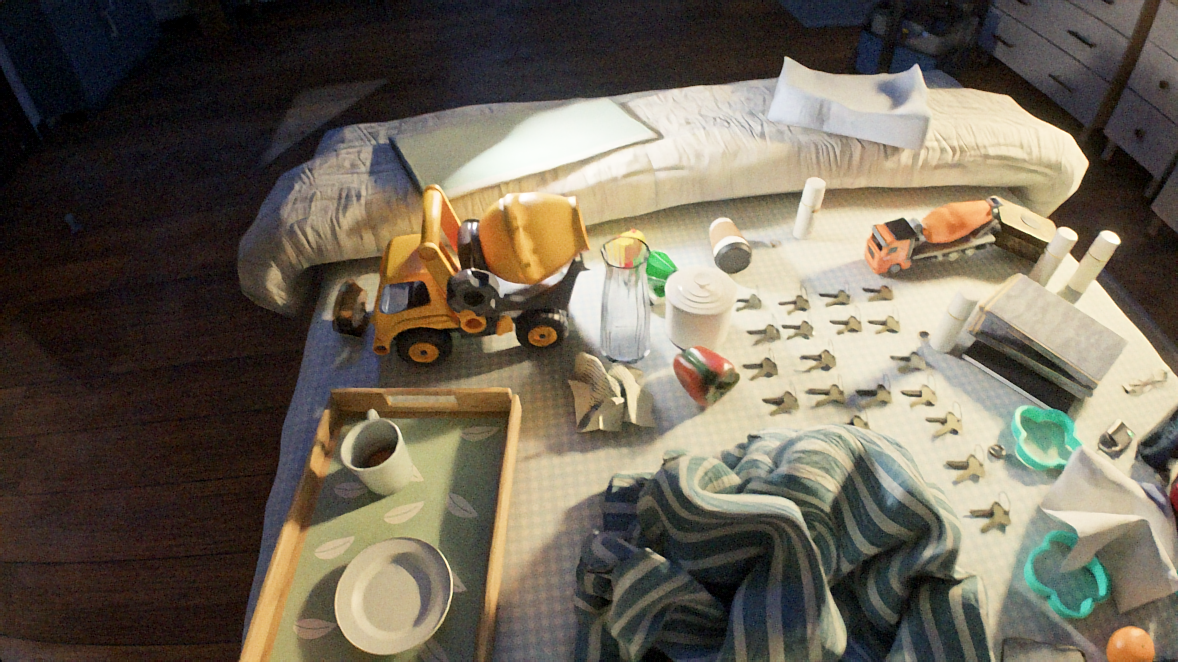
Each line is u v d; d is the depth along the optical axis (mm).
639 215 1167
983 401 836
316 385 909
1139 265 1764
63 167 2516
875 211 1149
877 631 624
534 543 728
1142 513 657
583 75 2772
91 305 1836
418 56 3025
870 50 2470
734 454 766
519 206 802
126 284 1899
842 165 1098
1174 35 1656
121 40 3024
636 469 792
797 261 1058
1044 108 2478
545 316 879
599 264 1075
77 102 2751
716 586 622
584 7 3403
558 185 1045
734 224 1062
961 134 1101
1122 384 840
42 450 1444
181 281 1893
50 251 2063
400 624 650
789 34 3040
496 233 799
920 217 1132
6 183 2481
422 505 755
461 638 642
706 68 2777
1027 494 729
